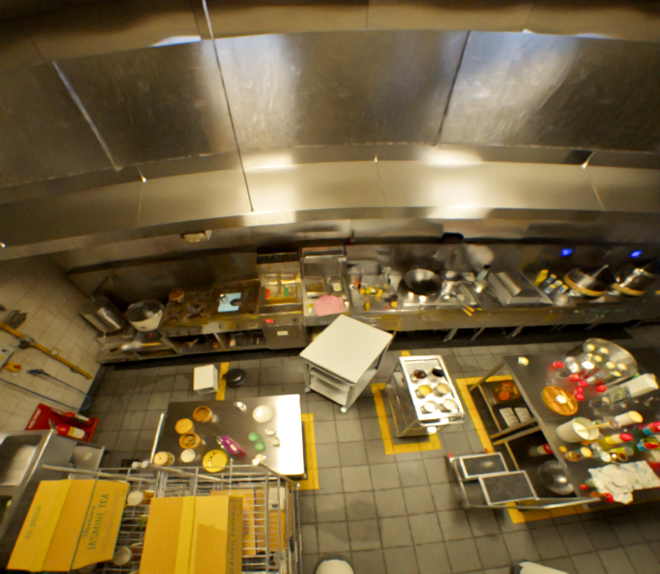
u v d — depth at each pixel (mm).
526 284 2811
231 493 1102
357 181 1688
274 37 1081
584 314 2982
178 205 1675
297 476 2338
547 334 3511
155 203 1683
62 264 2744
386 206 1651
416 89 1290
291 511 2184
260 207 1659
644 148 1527
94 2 1127
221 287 3024
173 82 1204
